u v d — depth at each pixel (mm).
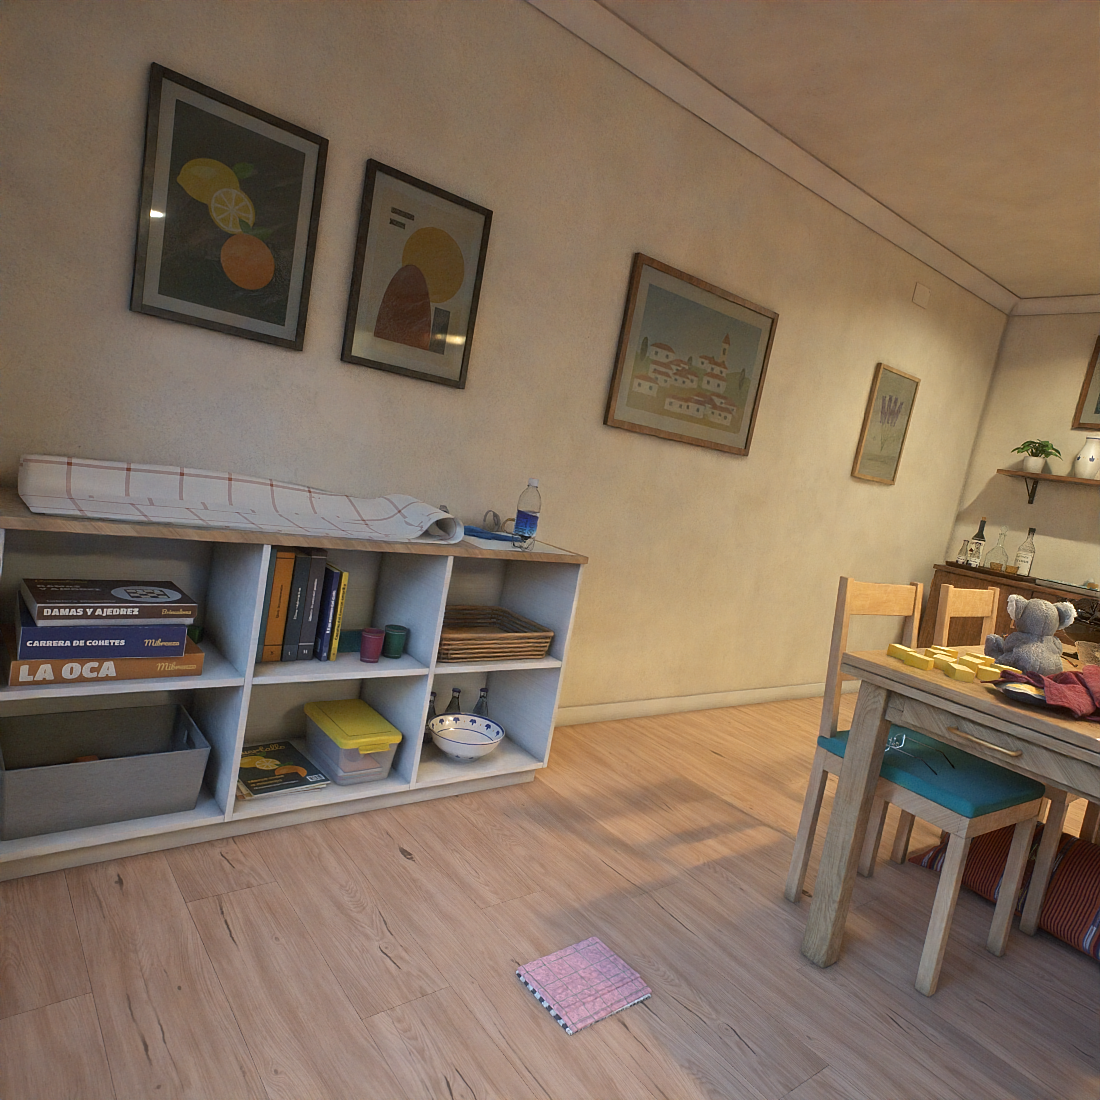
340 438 2272
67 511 1578
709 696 3676
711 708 3706
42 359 1795
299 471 2216
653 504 3173
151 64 1803
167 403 1970
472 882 1898
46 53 1698
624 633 3226
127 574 1975
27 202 1725
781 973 1774
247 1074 1268
